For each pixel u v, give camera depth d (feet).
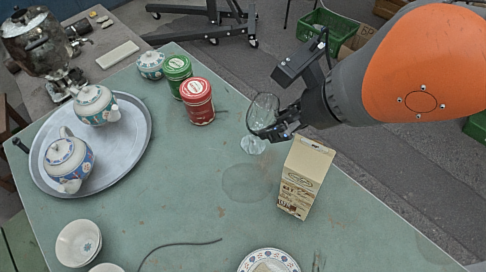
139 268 1.885
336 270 1.845
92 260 1.813
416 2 1.045
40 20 2.814
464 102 0.808
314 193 1.641
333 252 1.920
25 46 2.802
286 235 2.010
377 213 2.074
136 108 2.811
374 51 0.990
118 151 2.500
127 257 1.943
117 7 8.824
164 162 2.424
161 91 2.960
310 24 7.499
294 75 1.194
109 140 2.579
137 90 2.985
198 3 8.699
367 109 1.069
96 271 1.720
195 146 2.514
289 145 2.483
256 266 1.862
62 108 2.783
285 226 2.050
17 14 2.874
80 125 2.705
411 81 0.864
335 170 2.315
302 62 1.261
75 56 4.237
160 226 2.081
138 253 1.961
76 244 1.925
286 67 1.202
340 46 6.626
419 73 0.832
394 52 0.900
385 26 0.997
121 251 1.970
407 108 0.942
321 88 1.280
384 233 1.978
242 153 2.450
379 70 0.955
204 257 1.936
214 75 3.082
